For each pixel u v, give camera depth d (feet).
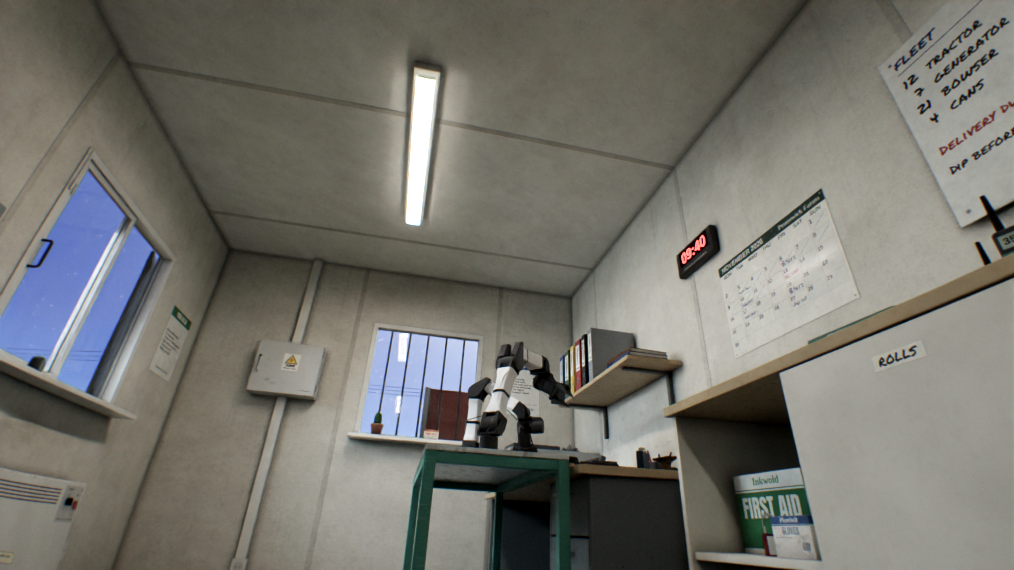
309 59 6.917
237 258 11.874
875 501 2.444
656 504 4.654
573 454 9.928
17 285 5.661
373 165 8.960
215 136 8.391
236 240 11.553
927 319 2.322
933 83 4.051
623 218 10.147
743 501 4.124
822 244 5.119
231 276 11.624
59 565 6.977
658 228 8.975
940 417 2.198
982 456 2.003
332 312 11.799
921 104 4.138
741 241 6.502
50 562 6.338
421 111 7.426
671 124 7.775
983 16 3.679
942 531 2.110
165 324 9.325
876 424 2.504
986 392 2.026
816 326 5.051
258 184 9.578
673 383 7.680
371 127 8.097
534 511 9.033
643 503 4.630
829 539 2.671
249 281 11.672
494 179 9.197
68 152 6.154
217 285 11.439
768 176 6.139
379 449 10.581
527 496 7.857
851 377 2.692
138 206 7.885
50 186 5.938
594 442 10.467
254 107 7.767
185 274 9.842
